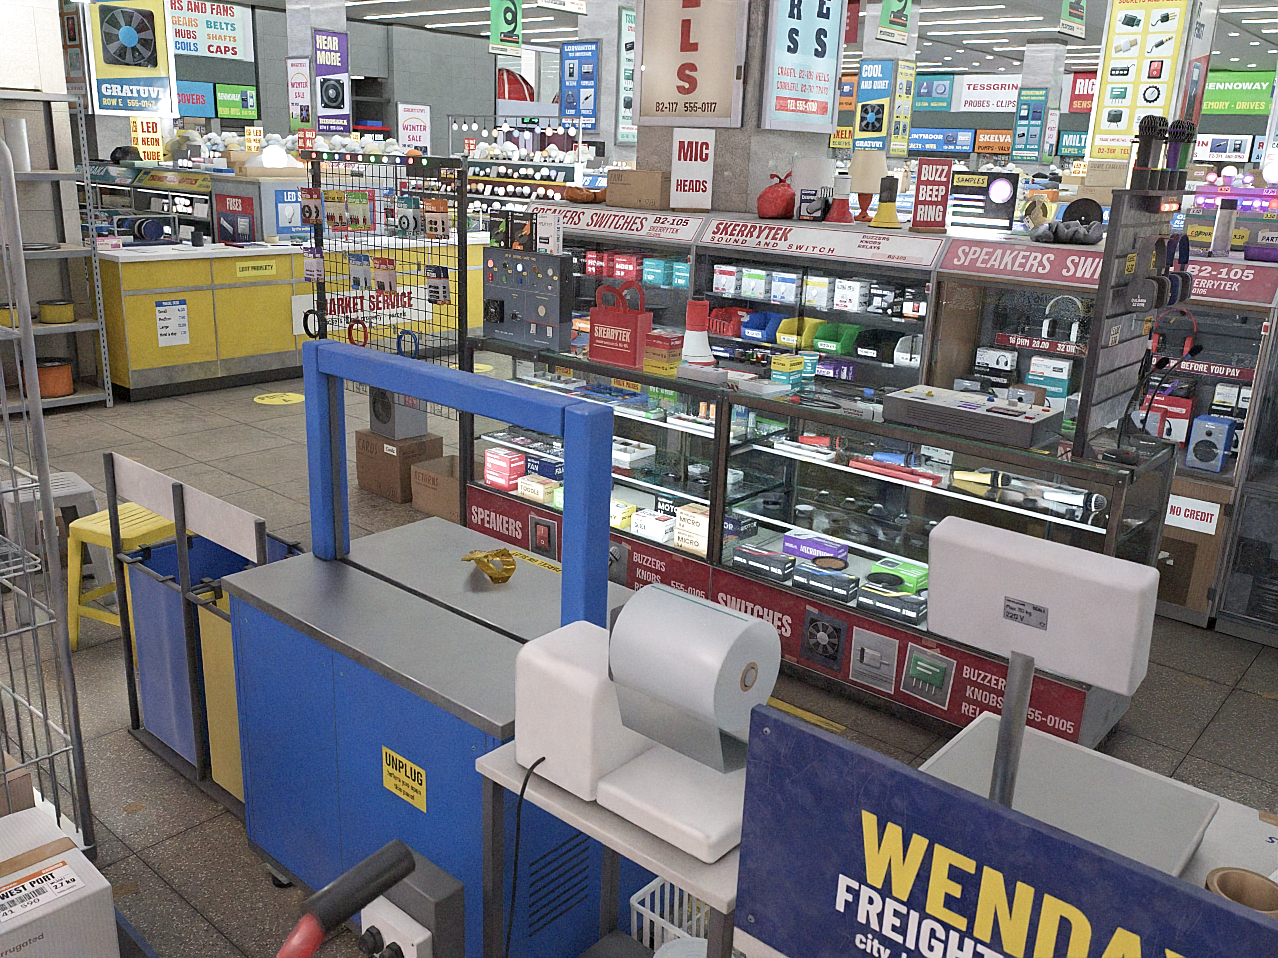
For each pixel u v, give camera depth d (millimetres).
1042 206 4972
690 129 5581
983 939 1095
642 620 1418
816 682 3624
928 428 3186
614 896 1985
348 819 2213
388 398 5247
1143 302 2757
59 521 4318
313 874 2360
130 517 3663
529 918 1990
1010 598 1200
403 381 2144
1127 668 1139
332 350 2286
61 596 2248
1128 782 1522
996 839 1064
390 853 879
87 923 1947
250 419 6741
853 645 3462
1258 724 3496
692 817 1453
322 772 2246
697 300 4001
